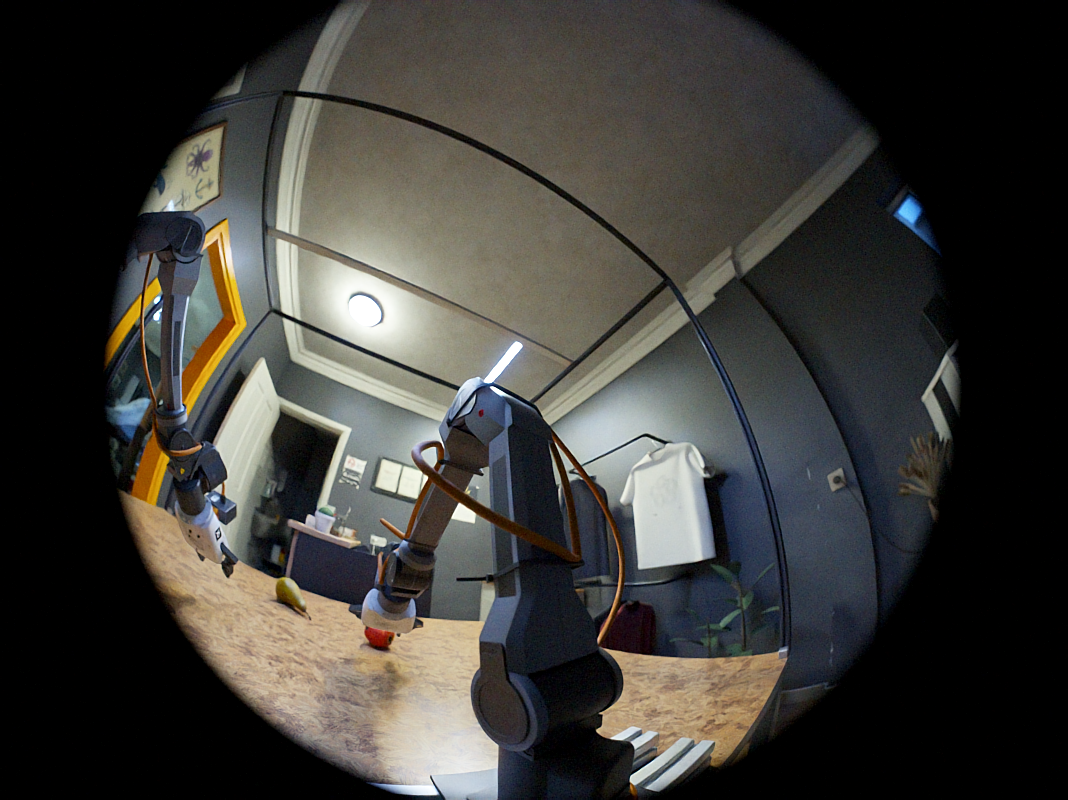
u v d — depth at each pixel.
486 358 2.445
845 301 0.732
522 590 0.131
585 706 0.075
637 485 1.522
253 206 0.789
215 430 1.067
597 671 0.100
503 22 0.470
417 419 2.950
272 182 0.829
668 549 1.150
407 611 0.321
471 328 2.164
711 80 0.578
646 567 1.193
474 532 2.610
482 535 2.638
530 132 1.024
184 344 2.068
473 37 0.538
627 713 0.167
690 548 1.047
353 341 2.271
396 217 1.390
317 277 1.671
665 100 0.771
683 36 0.394
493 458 0.222
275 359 1.906
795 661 0.318
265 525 1.793
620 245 1.550
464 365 2.528
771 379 1.084
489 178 1.241
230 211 0.618
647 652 0.902
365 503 2.134
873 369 0.556
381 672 0.236
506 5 0.372
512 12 0.415
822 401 0.783
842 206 0.659
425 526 0.300
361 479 2.232
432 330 2.181
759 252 1.306
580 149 1.089
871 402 0.547
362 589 0.682
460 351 2.379
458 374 2.636
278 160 0.750
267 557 1.860
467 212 1.408
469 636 0.579
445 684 0.257
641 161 1.099
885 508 0.333
